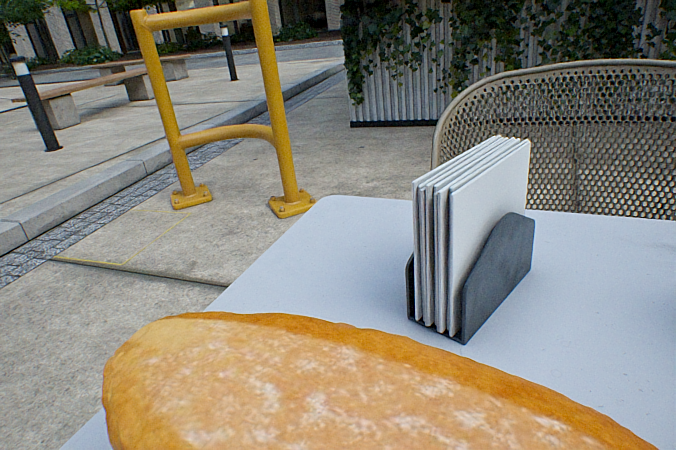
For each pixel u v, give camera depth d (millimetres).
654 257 383
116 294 1779
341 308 371
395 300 372
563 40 2856
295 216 2258
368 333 207
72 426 1195
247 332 207
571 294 352
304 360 189
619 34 2735
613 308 331
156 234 2254
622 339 302
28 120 6191
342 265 432
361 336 204
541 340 311
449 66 3241
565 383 275
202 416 168
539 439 155
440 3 3069
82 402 1270
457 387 175
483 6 2920
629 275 364
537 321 328
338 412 167
